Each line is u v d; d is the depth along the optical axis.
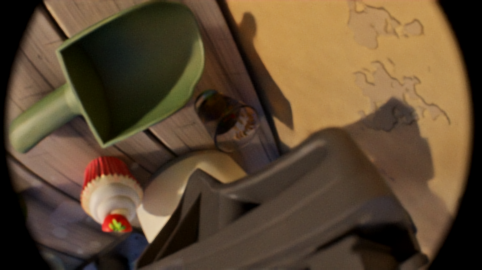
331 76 0.151
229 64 0.227
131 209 0.169
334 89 0.159
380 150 0.153
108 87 0.151
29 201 0.133
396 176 0.151
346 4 0.092
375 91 0.120
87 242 0.216
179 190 0.212
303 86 0.197
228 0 0.184
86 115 0.109
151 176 0.235
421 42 0.066
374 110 0.132
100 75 0.145
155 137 0.226
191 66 0.165
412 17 0.062
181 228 0.082
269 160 0.387
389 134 0.132
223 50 0.212
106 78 0.148
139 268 0.072
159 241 0.089
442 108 0.074
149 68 0.158
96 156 0.179
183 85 0.159
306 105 0.218
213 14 0.183
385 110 0.122
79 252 0.212
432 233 0.128
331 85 0.159
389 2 0.068
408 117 0.105
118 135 0.132
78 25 0.113
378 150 0.156
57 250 0.184
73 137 0.154
